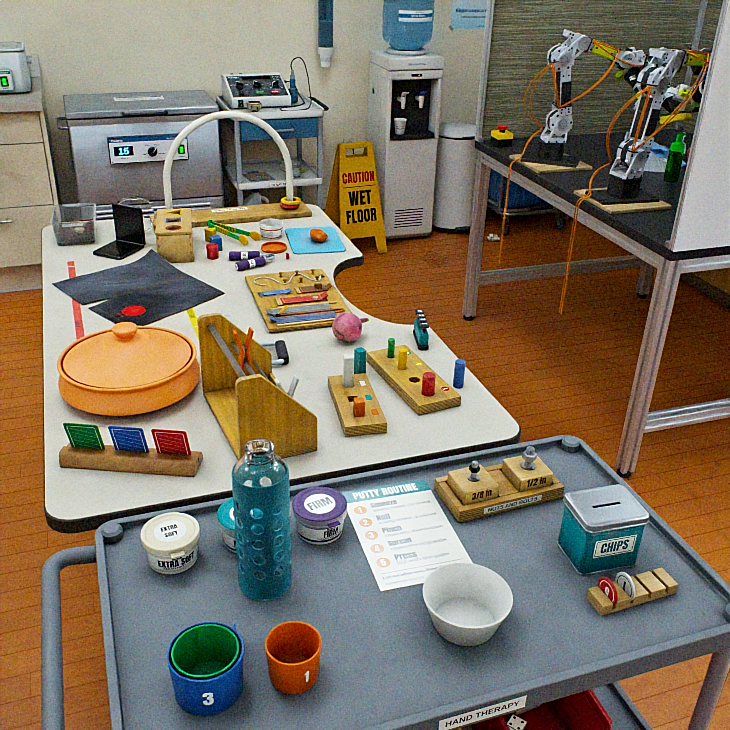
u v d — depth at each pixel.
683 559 1.153
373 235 4.449
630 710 1.345
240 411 1.436
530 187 3.062
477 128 3.393
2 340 3.494
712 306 3.998
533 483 1.249
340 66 4.465
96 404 1.592
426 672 0.970
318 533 1.145
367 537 1.175
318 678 0.958
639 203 2.680
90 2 3.926
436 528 1.196
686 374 3.392
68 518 1.361
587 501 1.121
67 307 2.069
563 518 1.146
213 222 2.588
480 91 3.320
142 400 1.600
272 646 0.956
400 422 1.644
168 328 1.982
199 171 3.931
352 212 4.373
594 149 3.340
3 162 3.594
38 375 3.244
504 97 3.374
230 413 1.634
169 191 2.577
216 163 3.940
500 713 0.940
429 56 4.226
